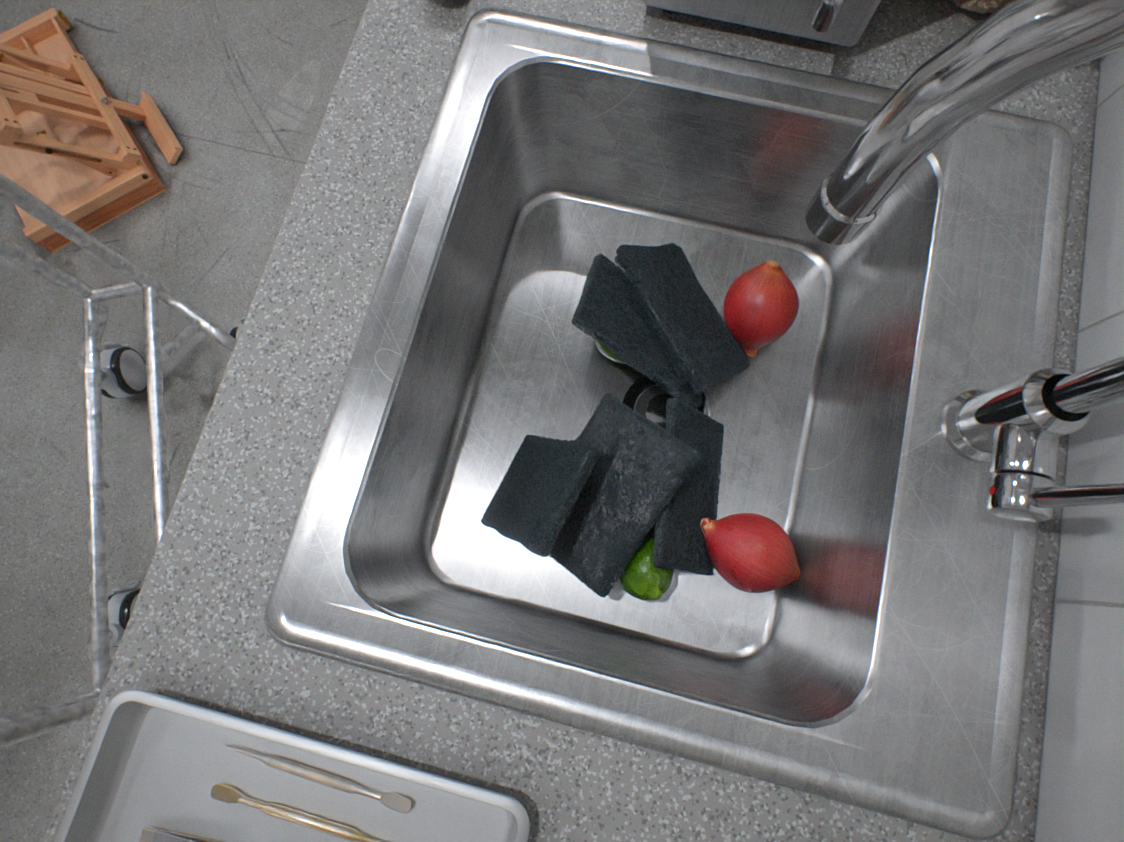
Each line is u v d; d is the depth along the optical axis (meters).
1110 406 0.423
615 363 0.648
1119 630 0.375
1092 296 0.464
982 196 0.495
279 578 0.435
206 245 1.496
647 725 0.413
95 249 1.040
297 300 0.484
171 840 0.396
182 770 0.411
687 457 0.528
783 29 0.511
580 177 0.662
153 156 1.550
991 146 0.504
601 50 0.528
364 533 0.471
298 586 0.435
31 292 1.475
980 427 0.423
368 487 0.460
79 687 1.283
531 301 0.664
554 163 0.648
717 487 0.609
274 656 0.428
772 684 0.502
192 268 1.484
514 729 0.416
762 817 0.403
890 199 0.558
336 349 0.475
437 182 0.502
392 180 0.506
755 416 0.635
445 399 0.586
